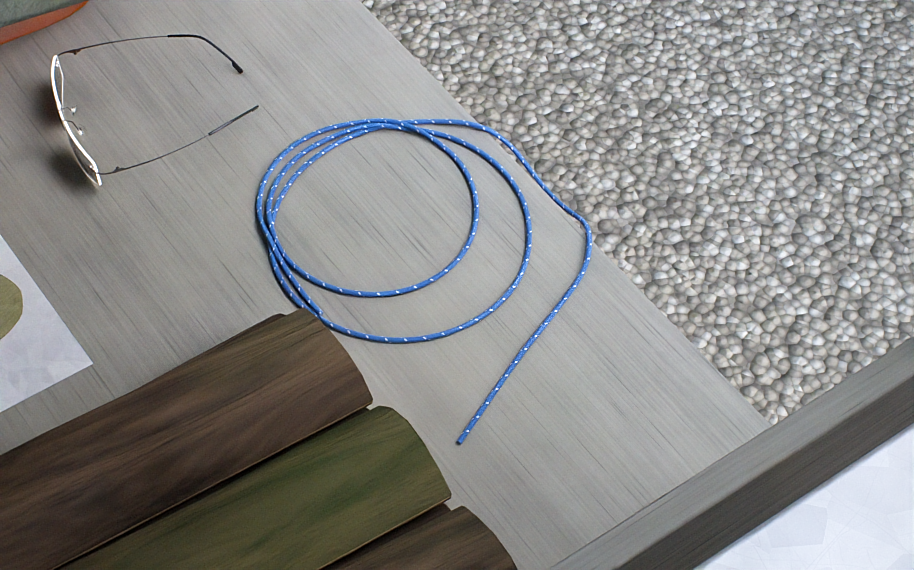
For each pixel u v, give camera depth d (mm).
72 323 1265
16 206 1329
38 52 1426
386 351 1258
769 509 889
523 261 1306
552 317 1276
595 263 1311
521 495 1189
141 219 1325
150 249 1308
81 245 1308
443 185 1353
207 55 1429
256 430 1115
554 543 1168
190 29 1447
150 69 1418
